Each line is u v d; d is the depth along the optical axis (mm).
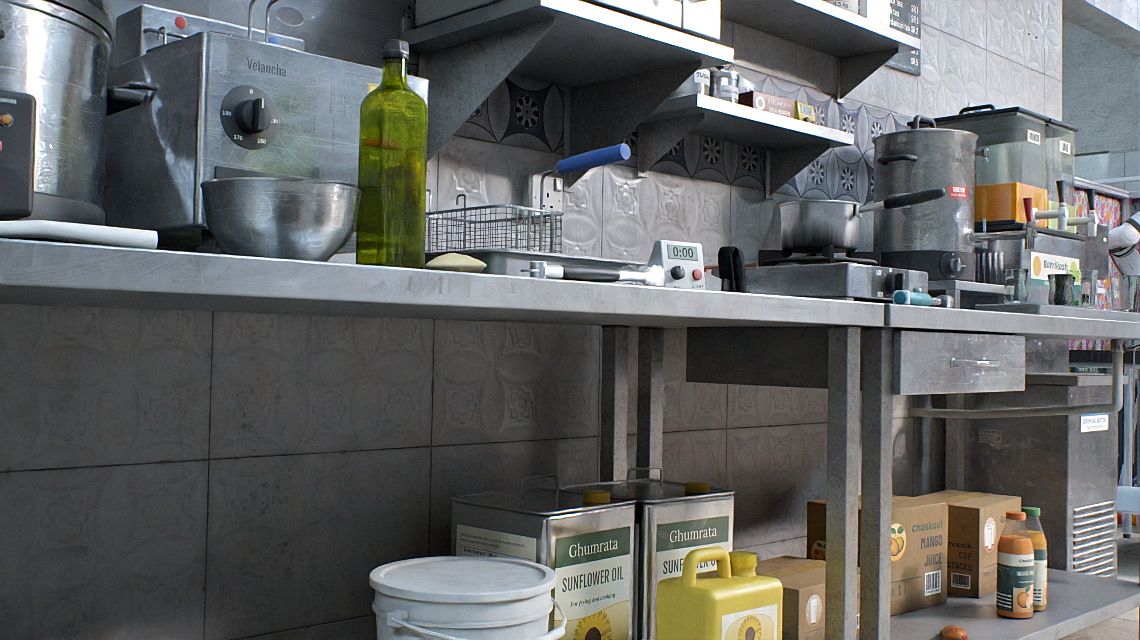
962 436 3319
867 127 3211
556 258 1642
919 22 3399
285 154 1413
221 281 1090
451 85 2062
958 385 2137
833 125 3091
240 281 1104
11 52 1088
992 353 2234
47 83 1124
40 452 1647
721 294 1623
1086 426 3253
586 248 2428
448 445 2166
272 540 1906
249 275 1111
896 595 2538
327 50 1977
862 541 1998
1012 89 3854
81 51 1172
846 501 1901
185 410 1801
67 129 1151
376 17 2048
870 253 2317
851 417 1912
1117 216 4930
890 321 1946
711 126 2565
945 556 2666
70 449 1676
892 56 2987
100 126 1226
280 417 1918
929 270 2706
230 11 1850
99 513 1705
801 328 2133
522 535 1834
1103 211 4819
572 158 1563
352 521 2015
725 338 2264
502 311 1464
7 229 1002
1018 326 2289
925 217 2714
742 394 2802
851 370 1913
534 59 2150
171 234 1443
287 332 1928
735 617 1781
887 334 1995
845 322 1847
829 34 2867
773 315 1710
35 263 971
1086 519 3247
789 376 2149
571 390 2394
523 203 2301
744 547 2804
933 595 2633
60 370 1667
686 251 1702
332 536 1987
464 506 1931
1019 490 3263
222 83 1355
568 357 2388
